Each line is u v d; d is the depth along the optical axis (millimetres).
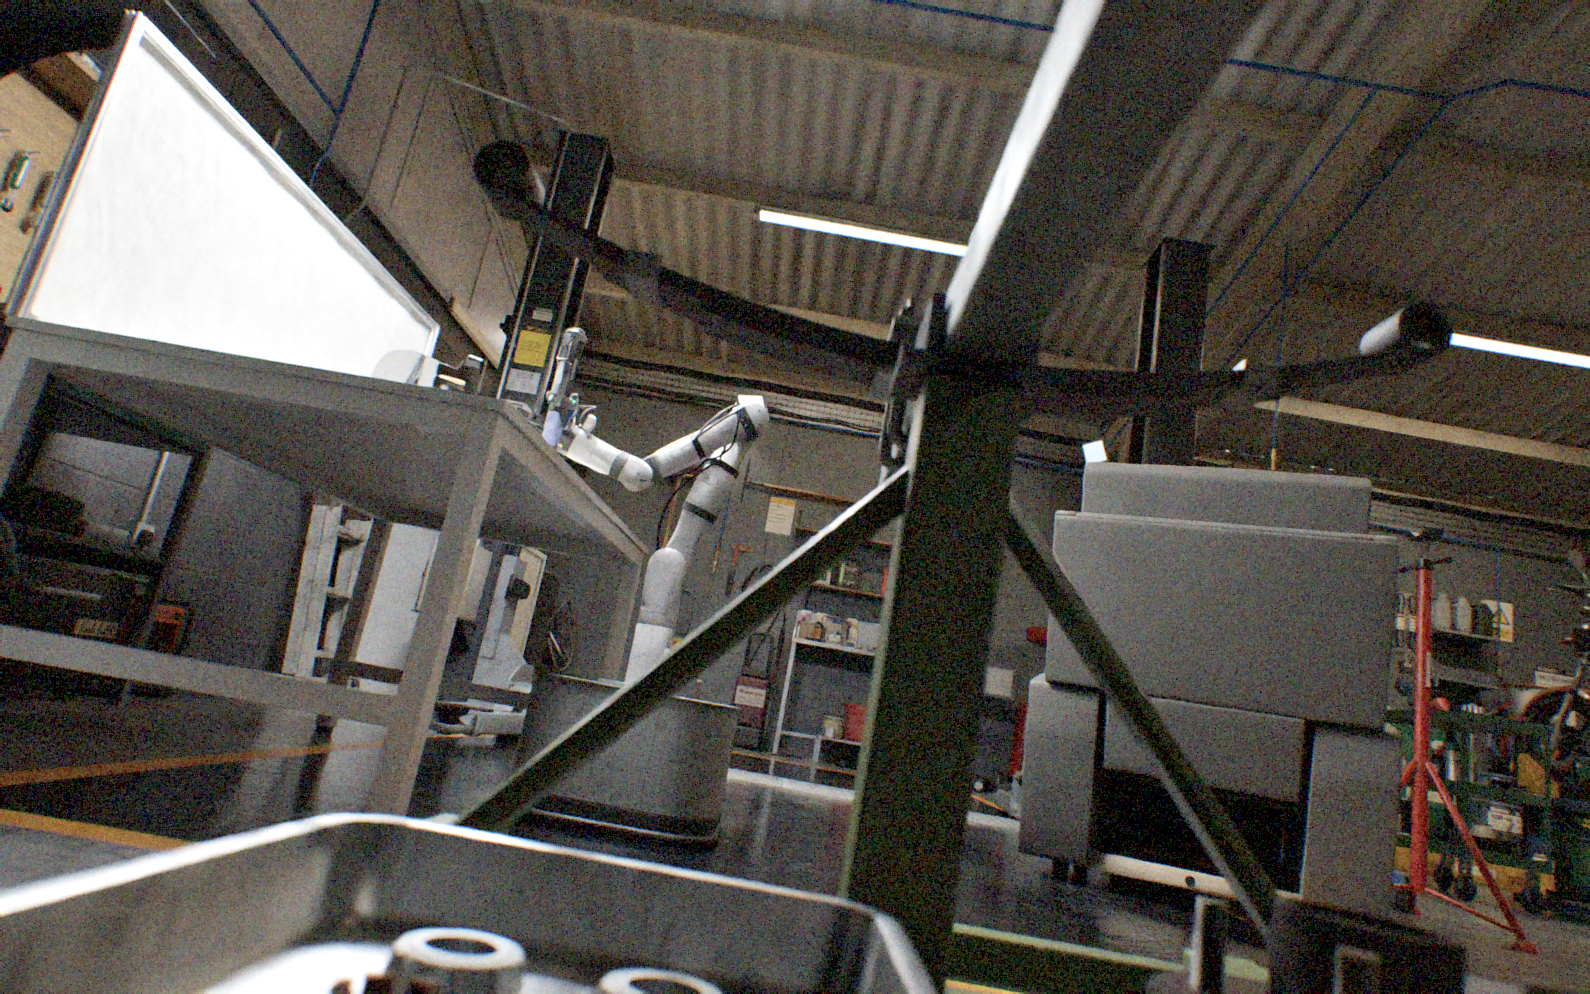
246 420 2091
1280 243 5213
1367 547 2215
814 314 6976
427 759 2699
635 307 7340
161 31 2334
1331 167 4722
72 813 1339
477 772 2614
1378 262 5737
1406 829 5086
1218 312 5781
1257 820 2963
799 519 7356
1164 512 2473
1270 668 2309
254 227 2255
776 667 6940
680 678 462
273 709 3325
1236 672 2340
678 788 1998
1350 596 2233
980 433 476
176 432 2647
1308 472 7715
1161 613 2405
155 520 3413
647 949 388
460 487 1590
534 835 1813
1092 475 2541
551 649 6749
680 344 7729
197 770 1850
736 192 5913
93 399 2332
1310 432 7405
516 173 707
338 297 2652
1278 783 2313
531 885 395
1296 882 2448
